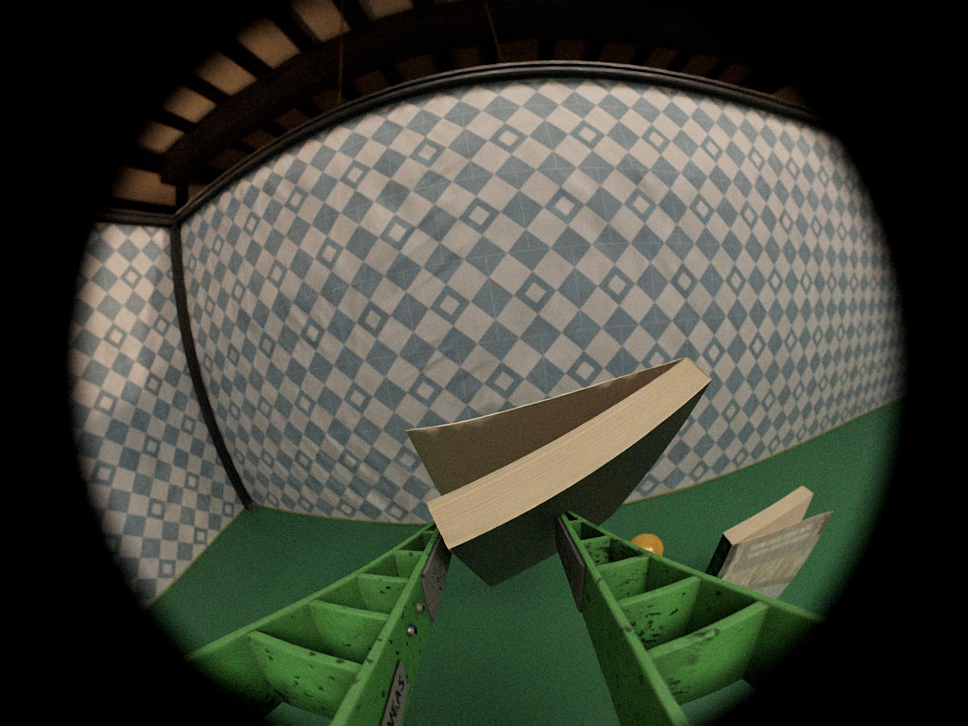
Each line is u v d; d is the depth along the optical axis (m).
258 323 0.374
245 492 0.475
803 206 0.257
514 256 0.333
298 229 0.333
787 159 0.238
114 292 0.220
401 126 0.290
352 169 0.309
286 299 0.361
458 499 0.076
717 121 0.244
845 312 0.291
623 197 0.302
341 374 0.385
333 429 0.410
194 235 0.336
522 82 0.263
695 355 0.347
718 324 0.332
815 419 0.355
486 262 0.336
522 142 0.292
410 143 0.298
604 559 0.073
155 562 0.220
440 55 1.332
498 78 0.258
